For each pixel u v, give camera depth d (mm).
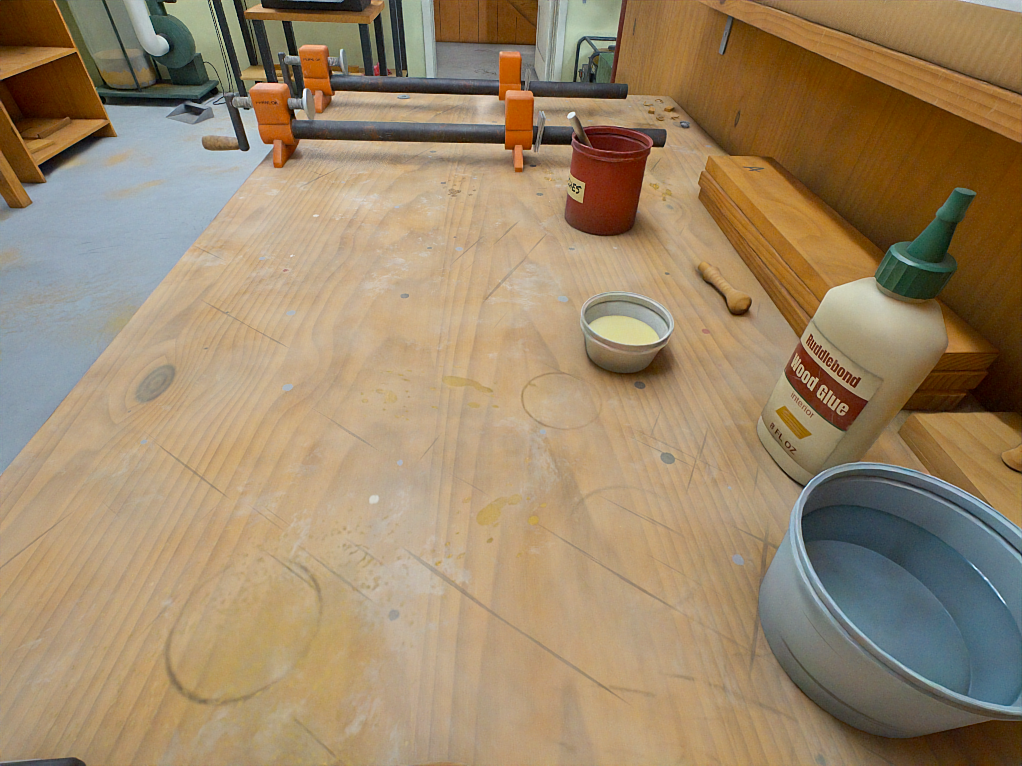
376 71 3575
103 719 247
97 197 2496
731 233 629
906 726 233
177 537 317
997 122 300
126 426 381
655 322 462
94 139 3061
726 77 896
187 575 300
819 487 278
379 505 340
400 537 323
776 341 489
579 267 575
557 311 511
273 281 531
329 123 748
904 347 277
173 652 269
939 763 247
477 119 957
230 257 562
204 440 374
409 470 361
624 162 575
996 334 433
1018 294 415
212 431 381
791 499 356
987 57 310
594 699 261
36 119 2990
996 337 433
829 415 324
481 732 249
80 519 324
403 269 558
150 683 259
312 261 563
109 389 408
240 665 266
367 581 302
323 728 247
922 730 234
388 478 356
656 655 278
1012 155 419
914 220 513
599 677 269
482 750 243
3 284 1929
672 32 1141
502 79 948
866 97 575
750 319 514
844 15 430
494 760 241
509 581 305
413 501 343
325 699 256
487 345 467
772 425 374
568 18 3694
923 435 382
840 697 244
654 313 462
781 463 372
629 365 434
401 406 407
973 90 314
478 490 351
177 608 286
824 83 644
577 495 351
